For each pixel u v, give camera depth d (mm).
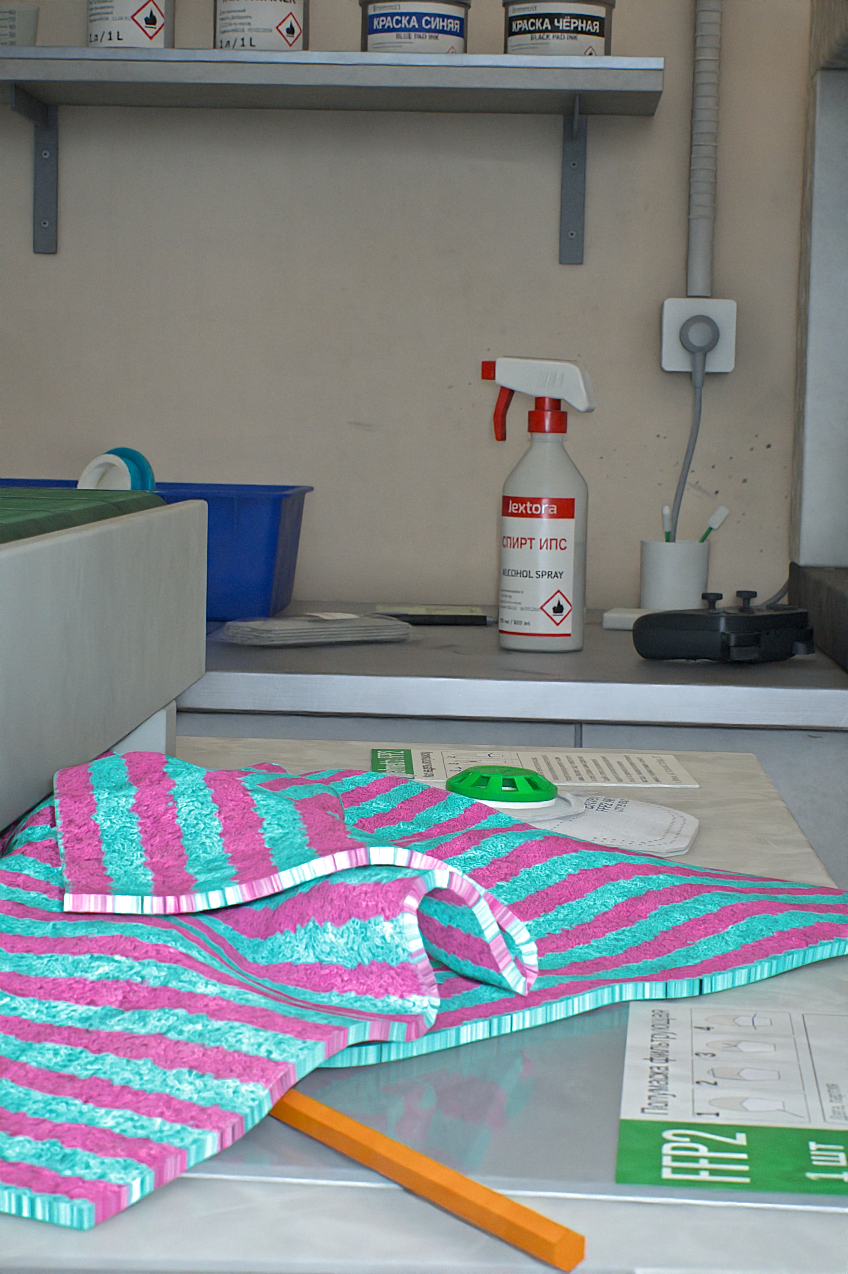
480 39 2569
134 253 2605
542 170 2578
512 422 2603
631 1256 441
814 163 2346
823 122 2340
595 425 2599
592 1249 444
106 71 2392
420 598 2624
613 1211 466
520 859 719
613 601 2614
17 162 2603
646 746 1923
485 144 2578
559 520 2086
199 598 1064
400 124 2580
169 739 988
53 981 561
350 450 2613
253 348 2608
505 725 1927
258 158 2590
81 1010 544
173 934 580
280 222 2595
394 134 2582
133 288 2609
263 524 2304
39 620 724
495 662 2010
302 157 2588
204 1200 467
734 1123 515
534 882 708
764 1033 592
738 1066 561
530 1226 429
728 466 2596
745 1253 444
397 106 2534
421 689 1897
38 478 2631
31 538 743
